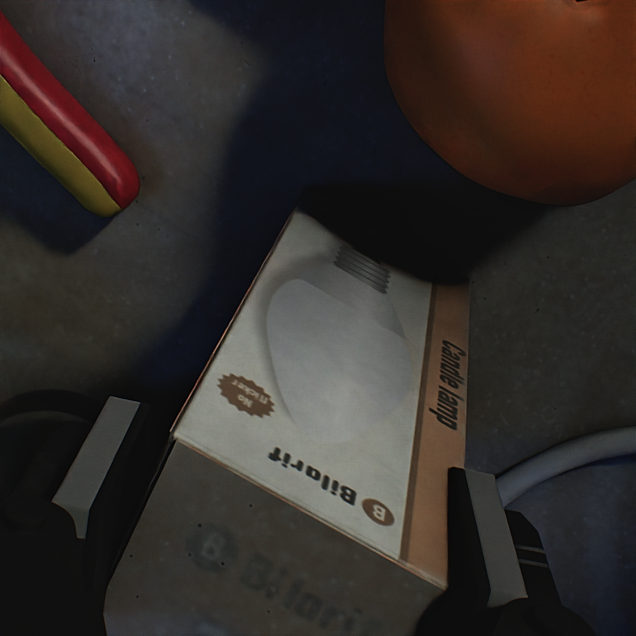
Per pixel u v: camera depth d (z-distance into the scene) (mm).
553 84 179
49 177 252
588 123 182
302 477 142
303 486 140
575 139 183
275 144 241
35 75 230
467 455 263
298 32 231
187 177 247
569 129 182
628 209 235
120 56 239
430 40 184
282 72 235
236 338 165
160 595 144
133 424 153
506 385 254
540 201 201
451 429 176
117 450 145
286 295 187
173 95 240
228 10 232
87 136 234
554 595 141
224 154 244
